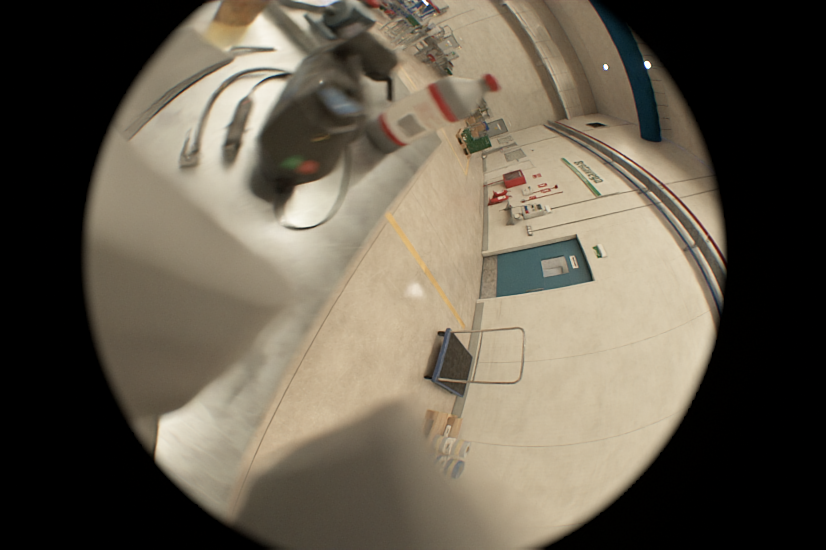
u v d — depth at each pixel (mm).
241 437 85
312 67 112
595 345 1506
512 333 2463
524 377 1888
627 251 1825
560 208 3531
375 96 375
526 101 8188
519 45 5475
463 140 4946
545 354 1928
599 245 2287
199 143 96
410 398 1510
